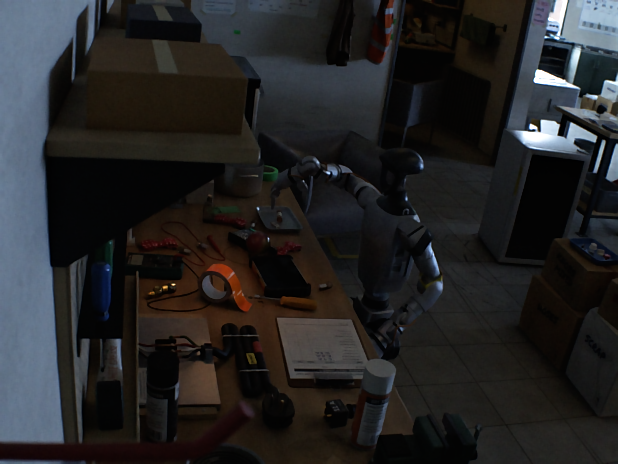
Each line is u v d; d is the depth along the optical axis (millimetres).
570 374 3362
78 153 772
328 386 1612
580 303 3331
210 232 2325
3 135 513
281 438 1424
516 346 3616
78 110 880
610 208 5309
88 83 784
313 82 5972
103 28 1552
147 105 815
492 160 6813
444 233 4958
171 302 1872
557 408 3126
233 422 427
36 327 726
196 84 819
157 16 1101
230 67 886
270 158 4048
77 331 992
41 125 722
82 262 1086
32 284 695
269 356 1700
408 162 2041
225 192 2654
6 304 548
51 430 846
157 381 1276
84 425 1109
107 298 1007
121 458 420
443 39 8246
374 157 4128
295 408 1524
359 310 2287
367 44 5921
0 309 521
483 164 6783
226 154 814
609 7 11500
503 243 4517
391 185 2072
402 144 6625
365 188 2276
